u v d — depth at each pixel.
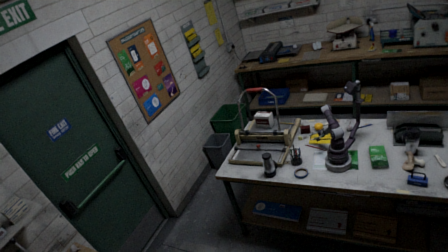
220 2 3.523
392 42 2.897
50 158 1.949
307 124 2.273
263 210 2.419
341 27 3.123
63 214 2.022
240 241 2.542
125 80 2.287
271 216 2.362
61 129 2.005
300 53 3.480
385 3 2.978
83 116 2.161
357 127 1.822
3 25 1.443
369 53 2.869
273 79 4.378
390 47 2.835
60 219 1.876
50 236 1.814
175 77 2.854
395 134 1.775
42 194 1.755
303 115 3.875
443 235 1.699
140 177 2.715
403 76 3.427
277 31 3.836
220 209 2.948
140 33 2.379
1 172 1.523
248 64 3.757
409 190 1.454
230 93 3.915
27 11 1.553
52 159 1.963
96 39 2.019
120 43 2.204
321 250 2.209
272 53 3.448
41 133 1.878
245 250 2.449
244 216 2.475
